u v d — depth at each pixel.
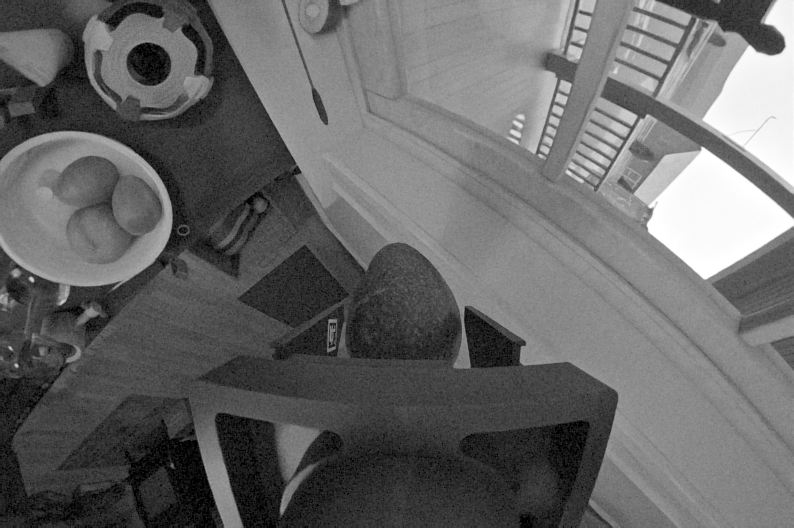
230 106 0.286
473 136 0.249
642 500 0.237
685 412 0.157
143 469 1.202
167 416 1.390
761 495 0.090
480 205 0.300
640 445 0.159
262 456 0.059
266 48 0.237
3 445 0.311
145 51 0.152
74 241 0.186
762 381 0.102
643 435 0.161
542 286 0.243
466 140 0.256
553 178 0.203
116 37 0.104
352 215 0.597
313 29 0.230
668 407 0.164
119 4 0.098
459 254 0.273
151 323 0.965
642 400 0.173
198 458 1.451
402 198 0.322
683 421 0.153
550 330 0.222
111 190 0.207
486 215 0.292
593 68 0.116
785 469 0.082
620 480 0.267
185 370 1.318
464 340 0.514
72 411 0.797
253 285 1.319
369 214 0.399
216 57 0.232
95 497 1.244
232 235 0.863
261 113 0.322
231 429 0.051
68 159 0.174
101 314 0.280
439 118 0.272
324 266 1.646
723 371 0.134
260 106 0.314
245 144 0.338
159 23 0.120
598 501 0.498
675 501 0.142
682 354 0.164
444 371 0.061
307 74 0.279
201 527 1.172
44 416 0.663
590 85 0.125
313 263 1.544
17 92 0.088
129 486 1.395
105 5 0.117
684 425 0.151
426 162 0.339
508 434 0.058
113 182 0.206
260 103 0.311
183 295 1.023
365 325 0.132
